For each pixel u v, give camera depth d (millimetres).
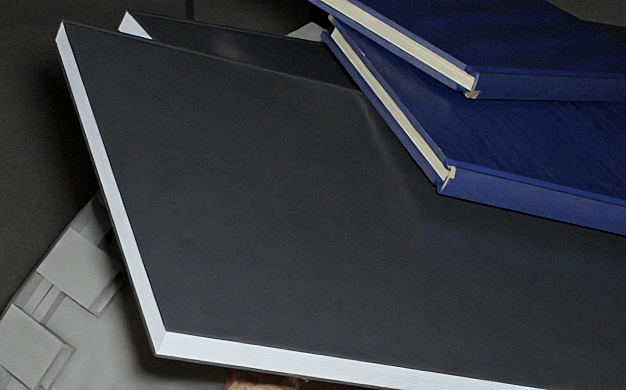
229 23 1541
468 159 490
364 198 471
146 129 451
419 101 525
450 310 432
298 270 416
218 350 377
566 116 578
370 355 394
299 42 603
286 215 441
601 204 503
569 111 586
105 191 428
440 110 525
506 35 611
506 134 529
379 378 399
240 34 578
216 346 376
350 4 575
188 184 432
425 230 469
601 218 506
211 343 374
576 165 528
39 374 616
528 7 688
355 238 446
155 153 440
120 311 625
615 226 510
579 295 475
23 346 622
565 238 507
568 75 590
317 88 530
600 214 505
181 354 374
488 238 483
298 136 490
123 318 623
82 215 651
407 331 412
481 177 483
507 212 506
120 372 616
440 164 491
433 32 566
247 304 391
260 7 1560
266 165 463
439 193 482
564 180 508
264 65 561
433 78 556
